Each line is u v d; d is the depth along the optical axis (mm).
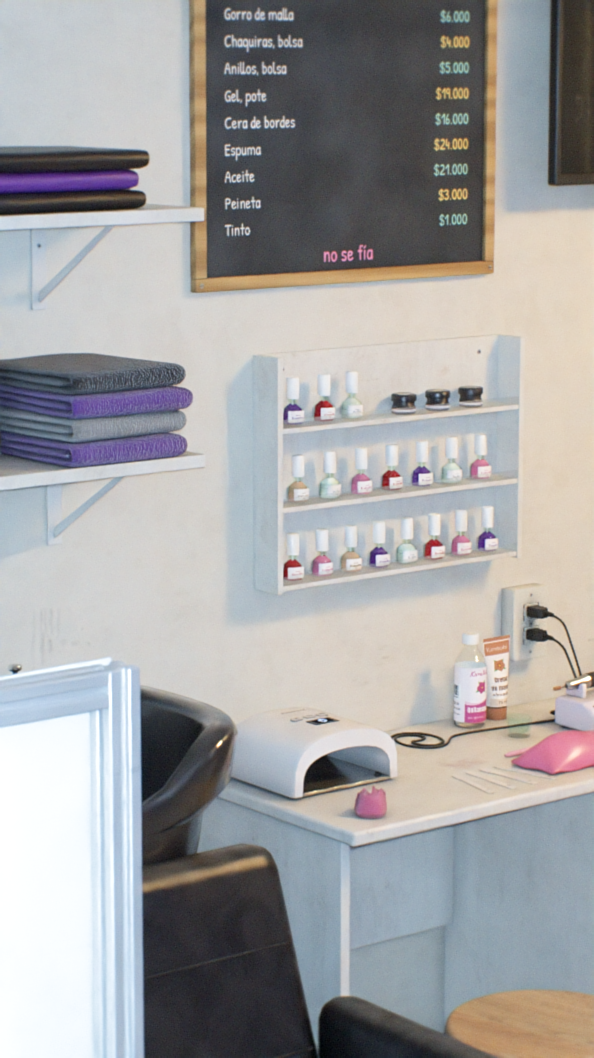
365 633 4285
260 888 3531
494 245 4321
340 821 3809
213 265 3993
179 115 3929
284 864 3905
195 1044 3423
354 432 4202
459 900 4415
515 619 4437
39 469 3606
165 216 3646
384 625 4307
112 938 2174
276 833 3913
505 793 3953
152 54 3885
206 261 3975
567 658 4394
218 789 3540
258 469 4088
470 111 4260
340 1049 3528
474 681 4316
